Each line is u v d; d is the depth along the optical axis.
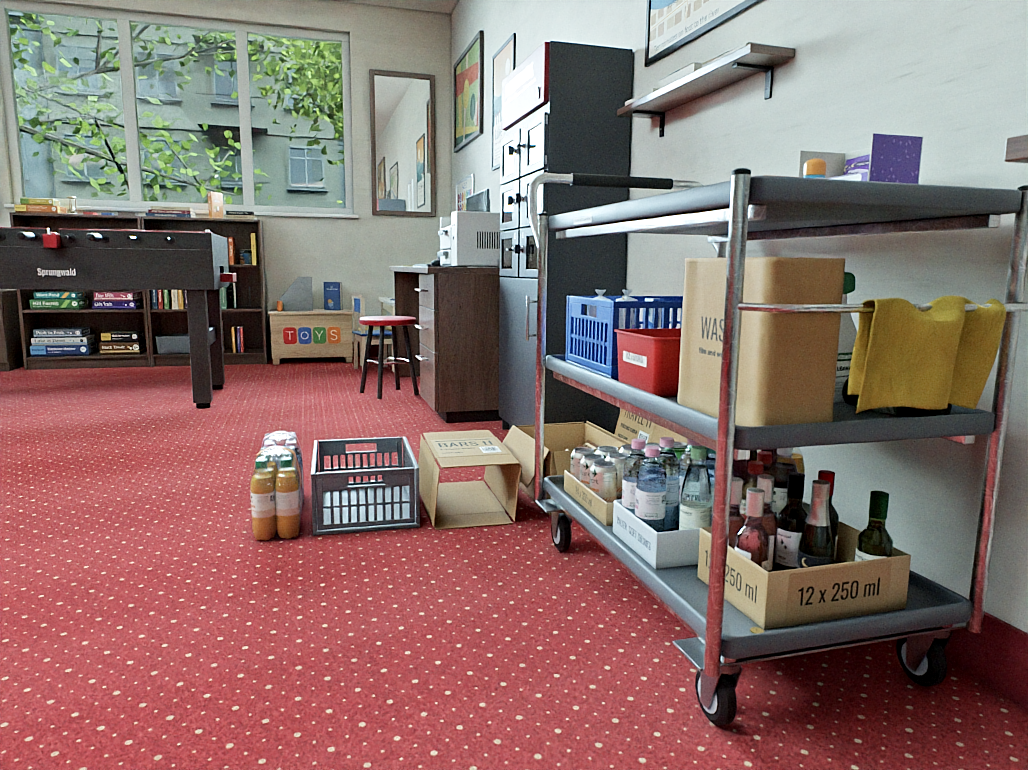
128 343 5.234
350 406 3.887
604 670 1.362
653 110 2.417
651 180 2.006
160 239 3.563
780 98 1.859
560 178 1.934
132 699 1.253
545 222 1.838
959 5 1.348
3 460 2.747
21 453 2.850
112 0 5.126
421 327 3.767
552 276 2.694
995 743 1.165
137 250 3.542
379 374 4.103
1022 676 1.261
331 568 1.805
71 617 1.539
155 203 5.453
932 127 1.414
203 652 1.407
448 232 3.589
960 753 1.139
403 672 1.347
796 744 1.156
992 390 1.309
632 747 1.144
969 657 1.363
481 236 3.445
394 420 3.548
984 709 1.255
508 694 1.281
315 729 1.178
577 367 1.693
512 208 3.223
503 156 3.158
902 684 1.328
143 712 1.217
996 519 1.310
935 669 1.284
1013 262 1.167
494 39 4.540
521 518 2.183
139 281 3.566
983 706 1.264
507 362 3.186
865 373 1.013
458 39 5.557
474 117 5.073
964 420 1.173
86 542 1.953
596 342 1.704
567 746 1.144
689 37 2.253
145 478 2.540
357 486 2.032
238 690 1.283
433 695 1.276
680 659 1.404
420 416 3.651
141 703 1.242
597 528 1.600
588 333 1.749
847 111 1.633
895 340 1.028
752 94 1.973
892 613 1.204
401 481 2.061
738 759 1.119
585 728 1.189
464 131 5.399
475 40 4.914
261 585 1.704
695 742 1.158
